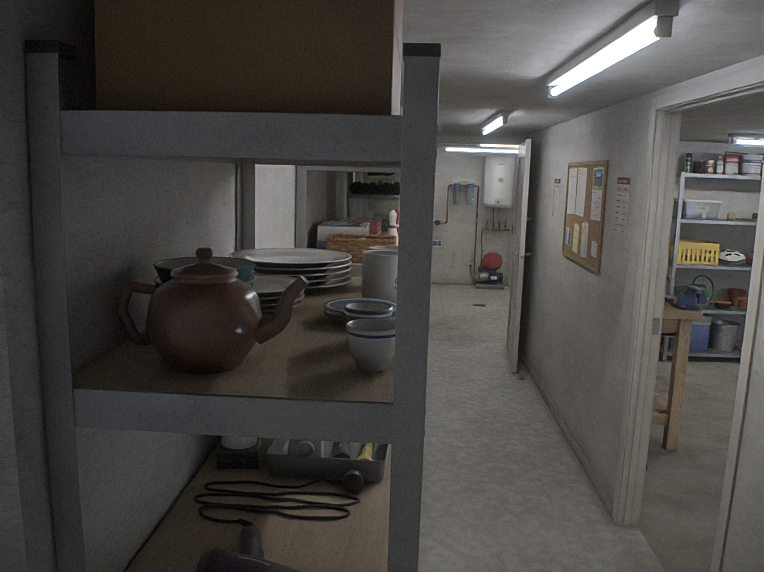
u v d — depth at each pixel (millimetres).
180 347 785
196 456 1341
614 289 3400
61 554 784
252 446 1361
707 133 5143
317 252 1529
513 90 3079
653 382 3057
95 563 898
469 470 3770
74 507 773
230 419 747
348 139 689
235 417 746
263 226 1880
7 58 661
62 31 764
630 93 3006
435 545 2986
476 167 9881
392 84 749
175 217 1175
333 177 3238
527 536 3078
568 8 1543
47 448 761
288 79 737
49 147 702
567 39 1894
